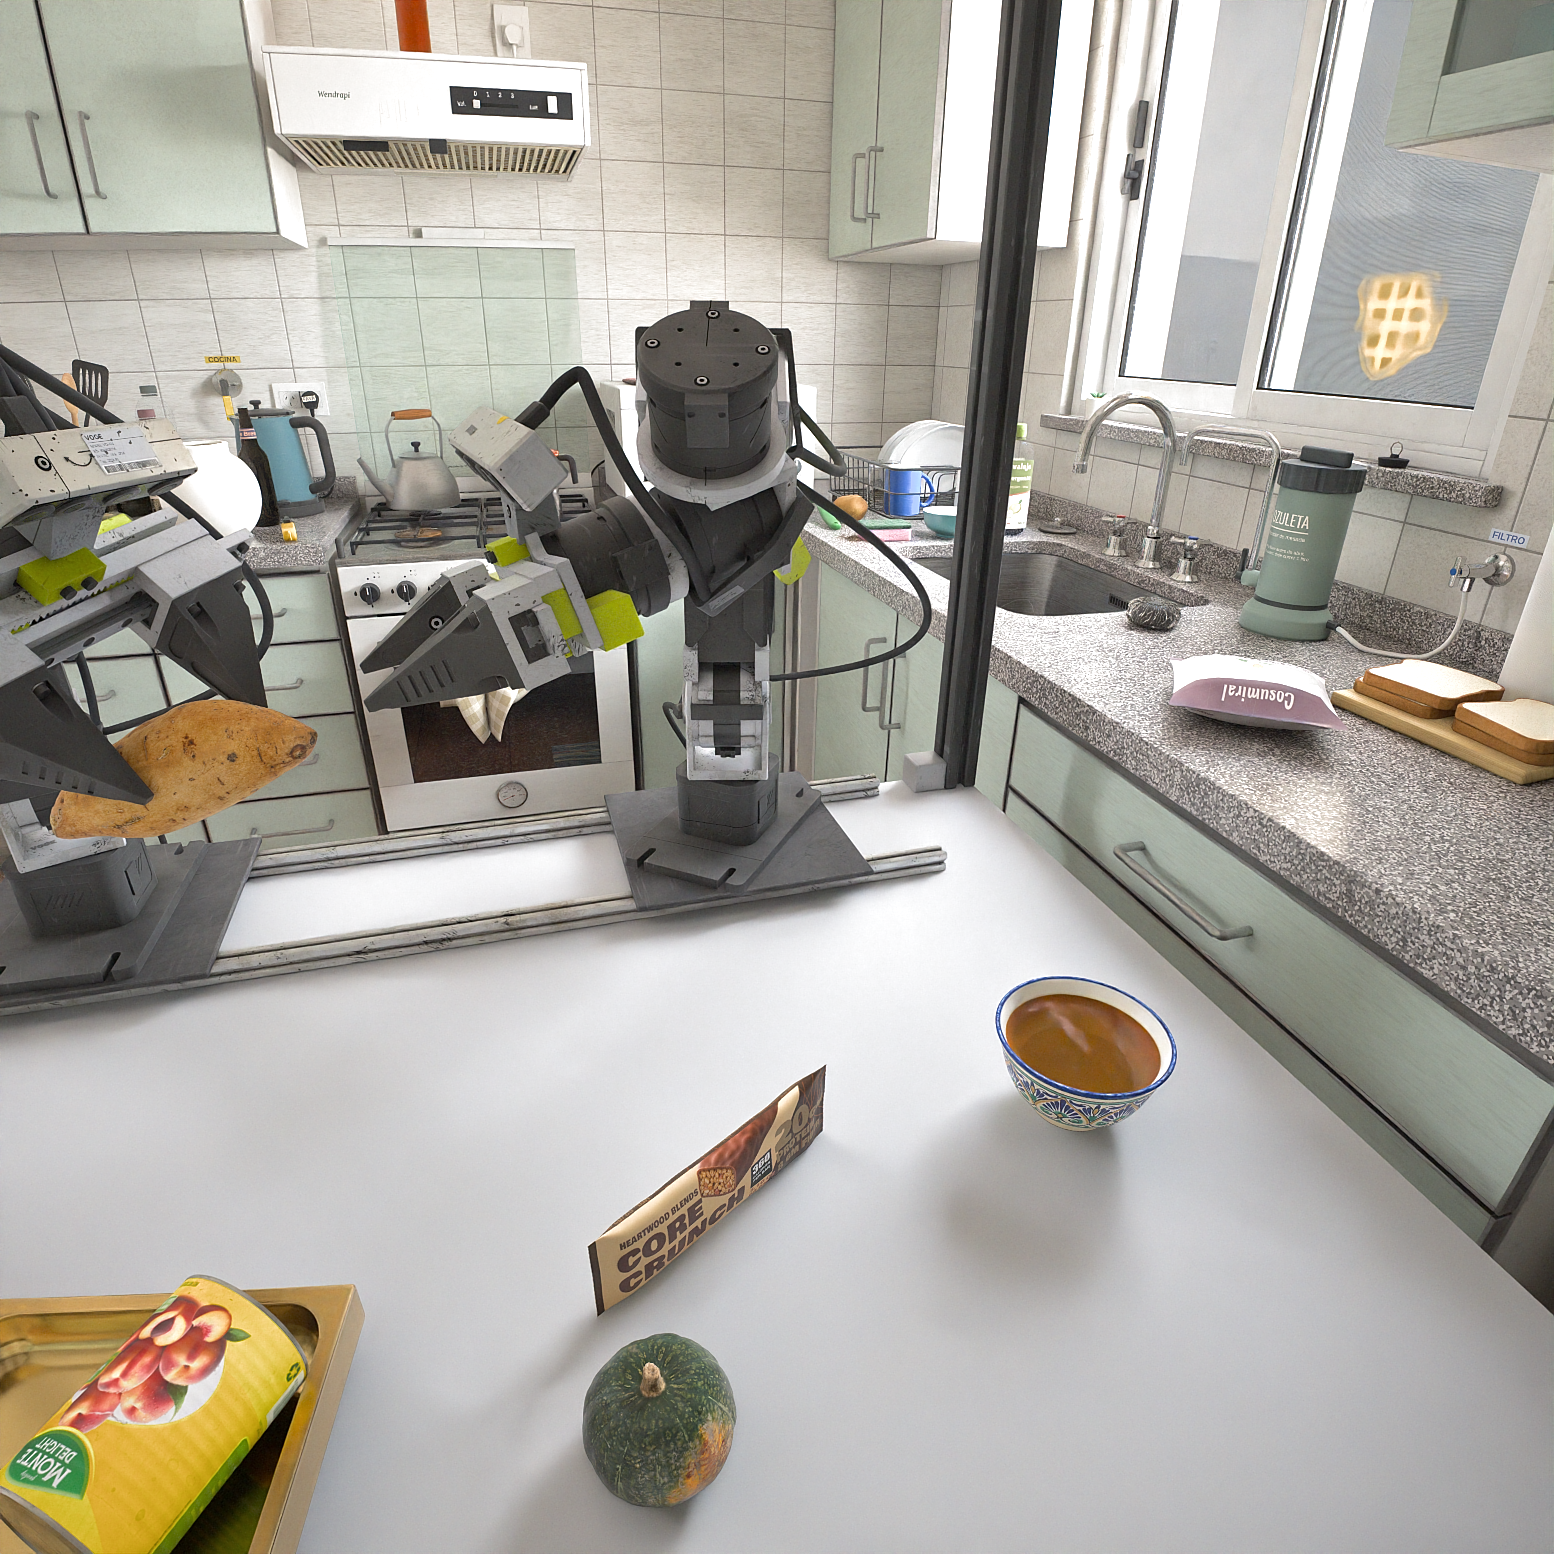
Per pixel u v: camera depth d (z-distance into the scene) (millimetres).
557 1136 603
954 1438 434
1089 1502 408
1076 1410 446
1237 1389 454
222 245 1855
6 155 1528
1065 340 1907
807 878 848
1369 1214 548
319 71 1510
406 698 377
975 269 2221
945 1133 609
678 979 754
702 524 447
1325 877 704
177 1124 603
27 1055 657
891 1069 663
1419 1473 415
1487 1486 408
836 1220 547
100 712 1748
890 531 1752
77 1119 604
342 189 1954
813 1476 419
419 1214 546
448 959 773
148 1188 556
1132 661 1121
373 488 2191
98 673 1718
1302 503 1156
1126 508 1784
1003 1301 500
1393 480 1192
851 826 993
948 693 1048
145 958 721
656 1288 505
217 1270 507
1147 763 901
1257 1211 552
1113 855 1006
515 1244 529
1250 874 809
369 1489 409
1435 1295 498
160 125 1574
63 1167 567
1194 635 1226
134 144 1575
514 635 361
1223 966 855
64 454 329
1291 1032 786
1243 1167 583
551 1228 539
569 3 1919
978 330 881
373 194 1974
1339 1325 484
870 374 2450
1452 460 1167
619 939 803
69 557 364
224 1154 582
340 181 1946
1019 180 804
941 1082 652
